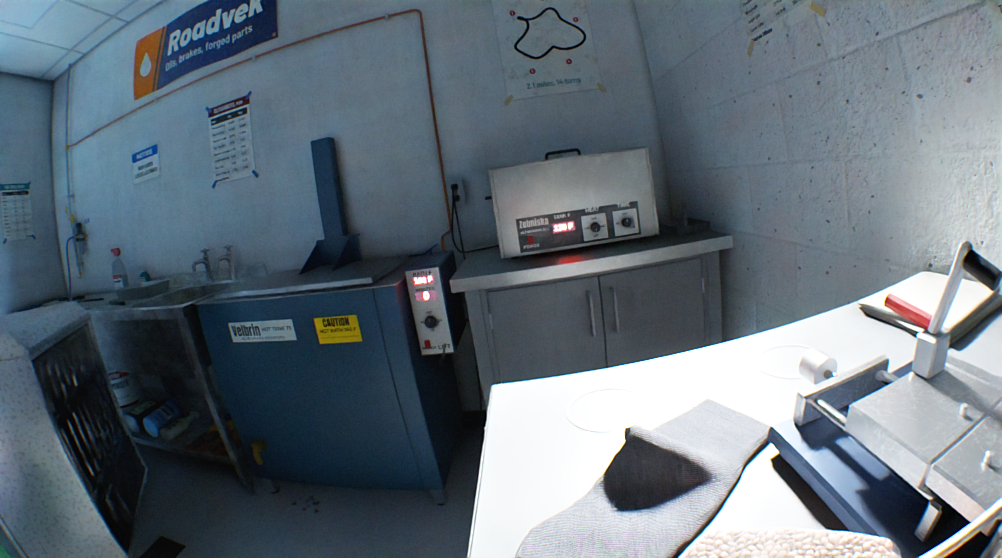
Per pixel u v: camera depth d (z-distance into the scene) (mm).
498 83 1702
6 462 452
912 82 398
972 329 233
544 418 374
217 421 1266
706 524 191
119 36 1780
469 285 1139
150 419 1362
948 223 364
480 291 1180
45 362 730
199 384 1917
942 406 122
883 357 221
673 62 1397
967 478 69
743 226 1097
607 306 1165
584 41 1665
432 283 1271
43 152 1797
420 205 1760
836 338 363
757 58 859
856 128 566
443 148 1736
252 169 1787
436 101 1721
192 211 1828
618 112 1685
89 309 1351
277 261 1818
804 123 732
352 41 1717
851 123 578
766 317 996
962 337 234
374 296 1205
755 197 1006
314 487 1393
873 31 455
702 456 237
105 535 652
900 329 317
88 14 1435
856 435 160
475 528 233
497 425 374
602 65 1672
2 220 1373
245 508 1199
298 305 1220
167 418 1460
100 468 842
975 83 266
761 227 993
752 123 957
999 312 221
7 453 468
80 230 1859
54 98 1852
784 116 804
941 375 145
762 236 992
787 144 814
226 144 1785
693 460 233
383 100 1732
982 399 101
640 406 360
